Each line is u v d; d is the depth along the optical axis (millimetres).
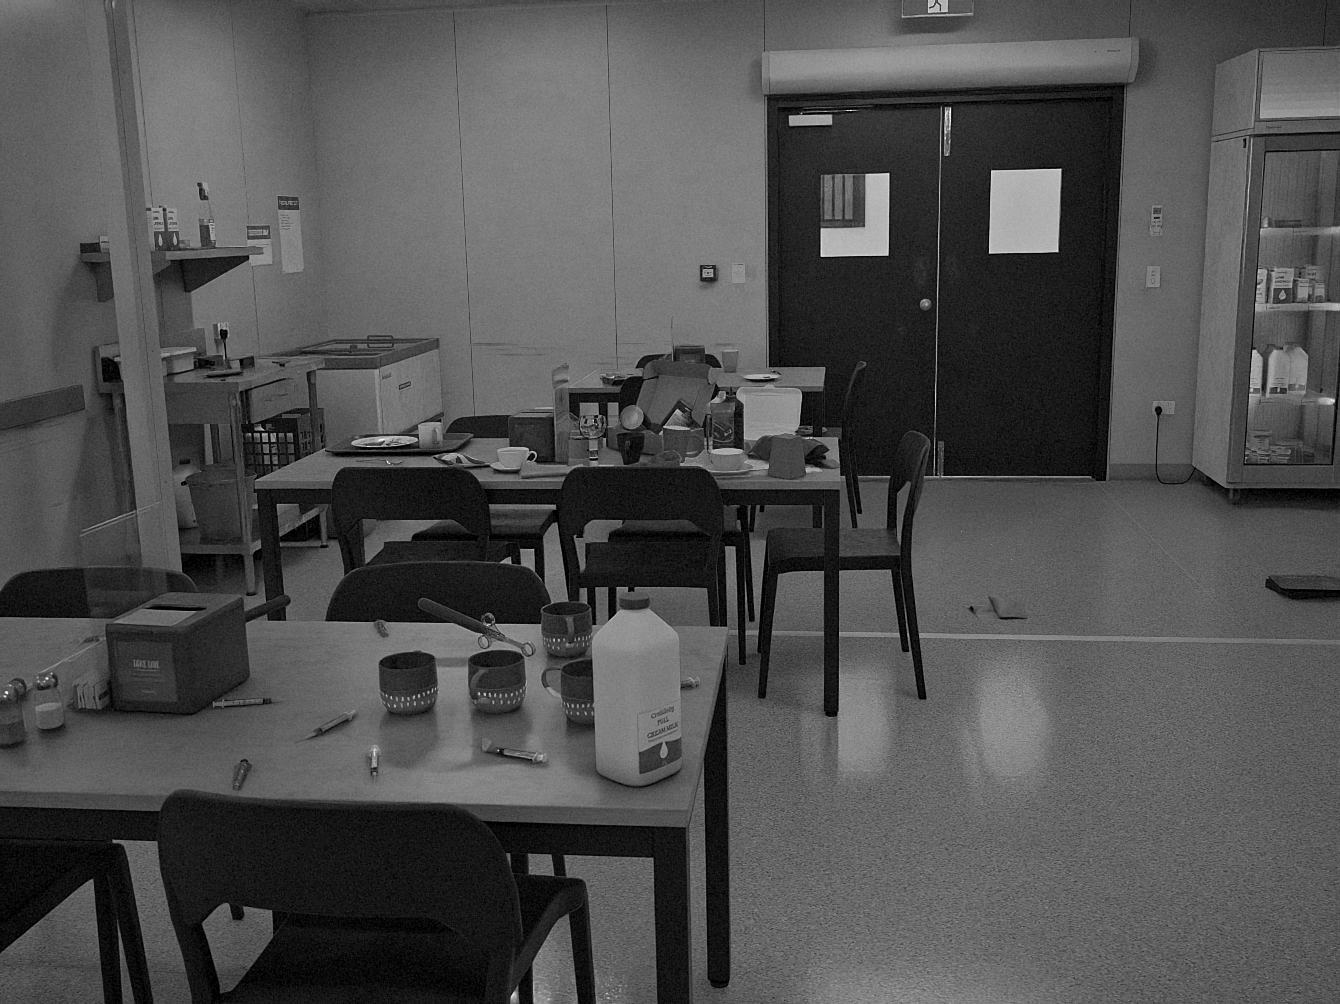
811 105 7237
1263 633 4721
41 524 5002
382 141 7576
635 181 7449
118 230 4763
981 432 7571
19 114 4858
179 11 6046
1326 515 6509
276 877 1675
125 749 1970
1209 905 2882
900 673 4391
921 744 3796
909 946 2747
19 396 4863
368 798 1782
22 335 4880
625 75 7337
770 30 7195
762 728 3942
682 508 3874
